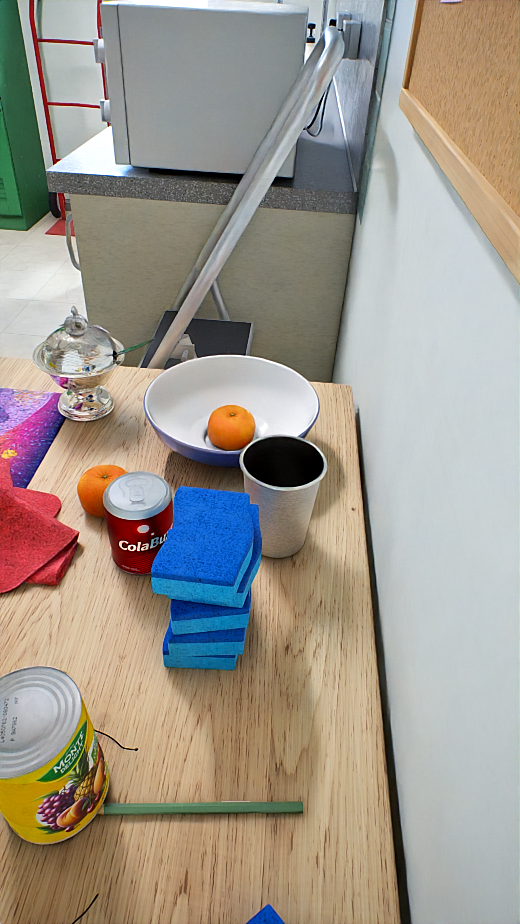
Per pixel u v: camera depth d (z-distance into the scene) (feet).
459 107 1.356
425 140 1.604
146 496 1.858
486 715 1.013
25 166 11.091
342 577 2.018
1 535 1.947
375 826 1.425
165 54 3.400
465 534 1.201
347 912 1.291
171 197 3.834
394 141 2.553
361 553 2.108
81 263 4.165
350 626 1.866
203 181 3.765
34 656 1.734
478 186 1.099
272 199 3.793
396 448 1.957
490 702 1.001
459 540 1.235
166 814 1.424
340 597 1.952
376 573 2.120
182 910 1.280
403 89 2.058
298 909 1.291
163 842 1.378
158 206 3.876
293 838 1.397
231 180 3.814
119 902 1.286
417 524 1.595
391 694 1.729
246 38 3.323
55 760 1.189
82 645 1.769
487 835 0.967
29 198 11.371
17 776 1.151
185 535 1.543
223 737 1.575
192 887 1.313
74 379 2.466
